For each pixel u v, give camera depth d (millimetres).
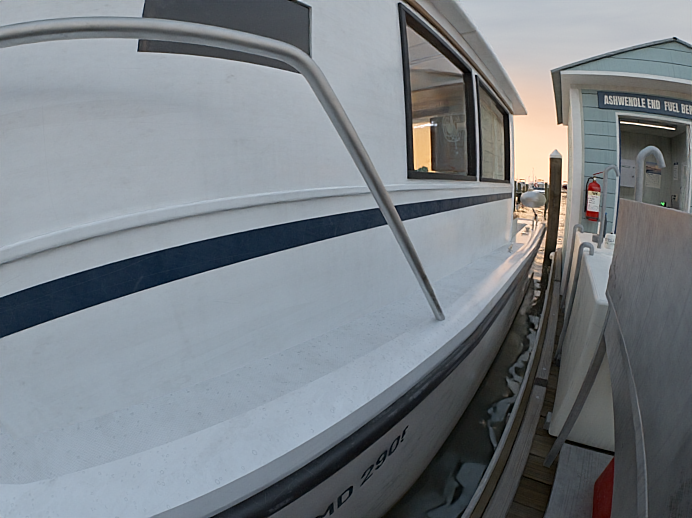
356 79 573
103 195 256
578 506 559
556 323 1988
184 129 326
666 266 272
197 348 396
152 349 335
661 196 2768
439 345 616
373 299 761
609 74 1538
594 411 839
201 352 402
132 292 305
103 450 209
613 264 647
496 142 1979
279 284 513
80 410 236
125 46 218
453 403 960
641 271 391
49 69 146
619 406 377
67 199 216
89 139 223
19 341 170
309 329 591
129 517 153
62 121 186
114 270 281
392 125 708
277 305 516
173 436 275
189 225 364
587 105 1975
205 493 222
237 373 446
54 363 211
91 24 122
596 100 1890
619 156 1977
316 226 561
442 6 800
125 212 285
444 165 2319
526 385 1462
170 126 308
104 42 192
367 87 606
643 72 1296
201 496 218
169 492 201
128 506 161
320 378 455
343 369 487
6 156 134
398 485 842
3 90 102
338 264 632
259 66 390
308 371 474
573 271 1966
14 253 159
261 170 443
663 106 1390
